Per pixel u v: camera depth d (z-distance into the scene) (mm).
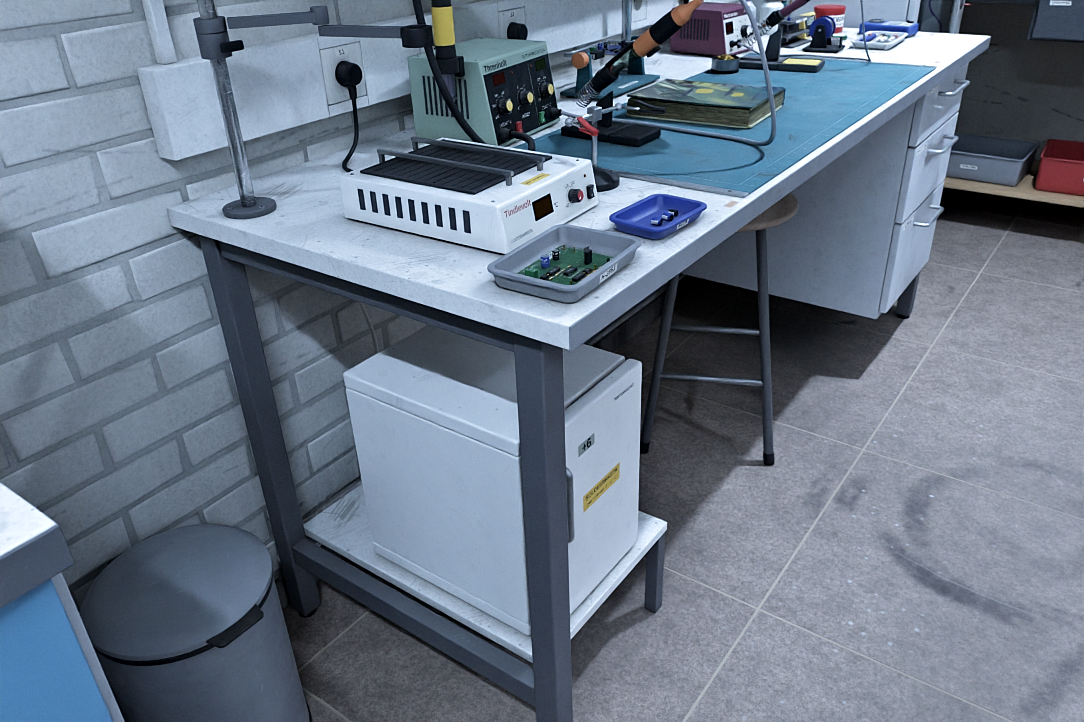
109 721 582
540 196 1033
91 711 568
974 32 3245
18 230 1060
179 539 1209
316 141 1397
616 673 1446
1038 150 3283
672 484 1890
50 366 1137
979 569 1627
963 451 1955
